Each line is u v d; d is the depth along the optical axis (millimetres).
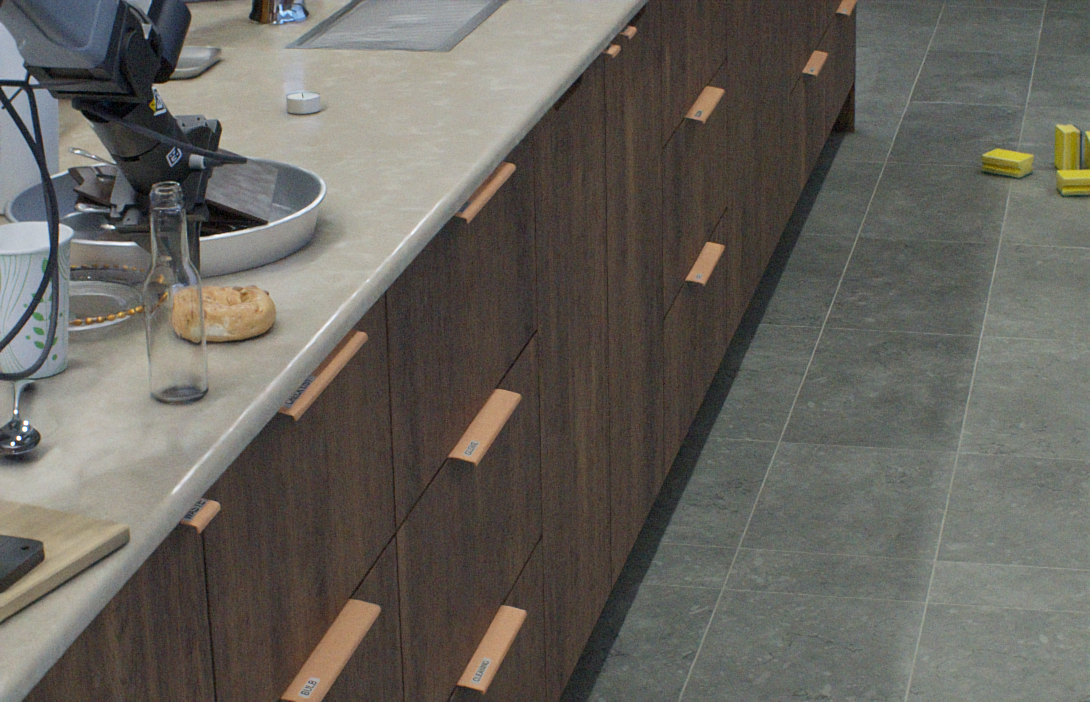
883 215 5693
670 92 3802
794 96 5202
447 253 2602
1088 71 6961
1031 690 3538
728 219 4421
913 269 5325
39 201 2457
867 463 4334
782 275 5300
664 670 3624
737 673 3611
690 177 4015
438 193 2538
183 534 1898
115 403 2001
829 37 5753
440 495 2627
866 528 4078
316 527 2220
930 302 5123
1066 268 5318
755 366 4791
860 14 7662
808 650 3674
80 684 1715
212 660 1978
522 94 2911
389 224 2441
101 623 1747
